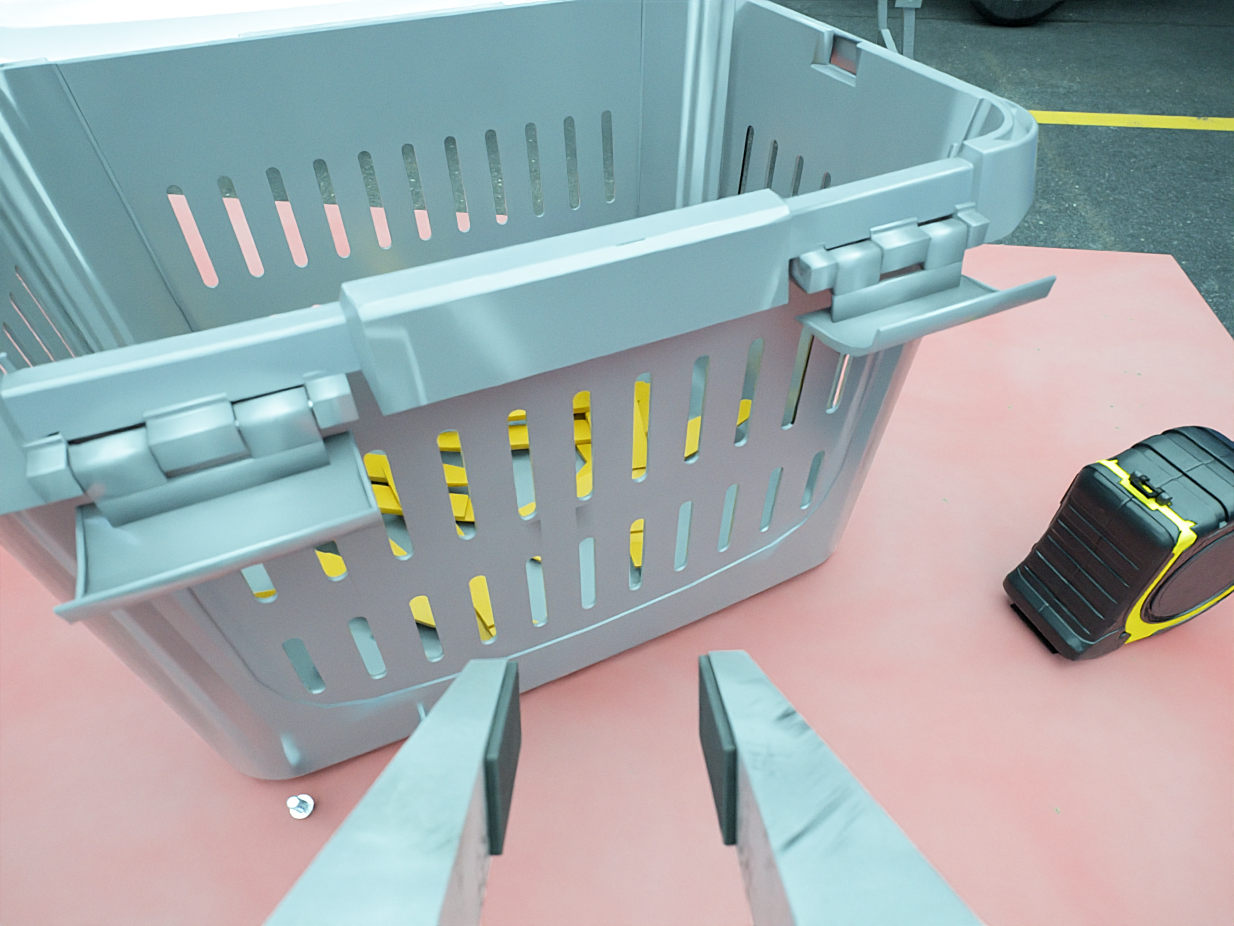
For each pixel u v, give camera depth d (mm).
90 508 151
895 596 324
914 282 201
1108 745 276
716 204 176
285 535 138
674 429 223
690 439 365
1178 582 274
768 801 104
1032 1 3083
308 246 323
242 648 209
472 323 156
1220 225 1907
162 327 315
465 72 310
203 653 203
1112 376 432
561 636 271
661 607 286
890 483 373
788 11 294
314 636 217
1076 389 424
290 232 563
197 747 278
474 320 156
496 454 199
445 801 106
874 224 193
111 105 267
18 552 169
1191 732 280
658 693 292
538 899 241
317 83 291
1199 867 247
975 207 204
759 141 326
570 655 280
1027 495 366
